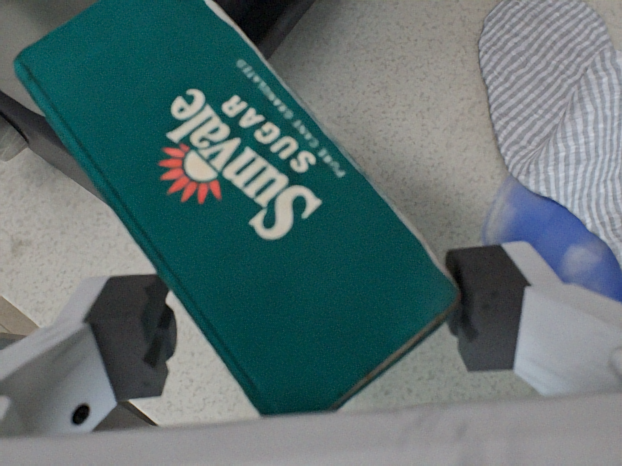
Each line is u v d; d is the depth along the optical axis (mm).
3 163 295
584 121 240
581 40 281
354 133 282
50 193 287
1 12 136
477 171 271
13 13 138
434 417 51
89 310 87
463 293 90
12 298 273
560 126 246
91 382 86
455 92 284
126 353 88
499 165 271
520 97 275
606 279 251
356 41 297
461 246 261
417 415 51
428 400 243
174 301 266
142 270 271
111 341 86
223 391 252
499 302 85
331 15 303
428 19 297
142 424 979
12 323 1207
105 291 92
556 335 81
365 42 297
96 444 51
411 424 50
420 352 249
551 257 256
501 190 267
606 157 246
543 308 81
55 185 288
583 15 285
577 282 252
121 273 272
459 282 95
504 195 266
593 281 251
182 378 255
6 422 66
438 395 244
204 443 50
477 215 265
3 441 53
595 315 75
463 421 50
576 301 78
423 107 283
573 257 255
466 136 277
